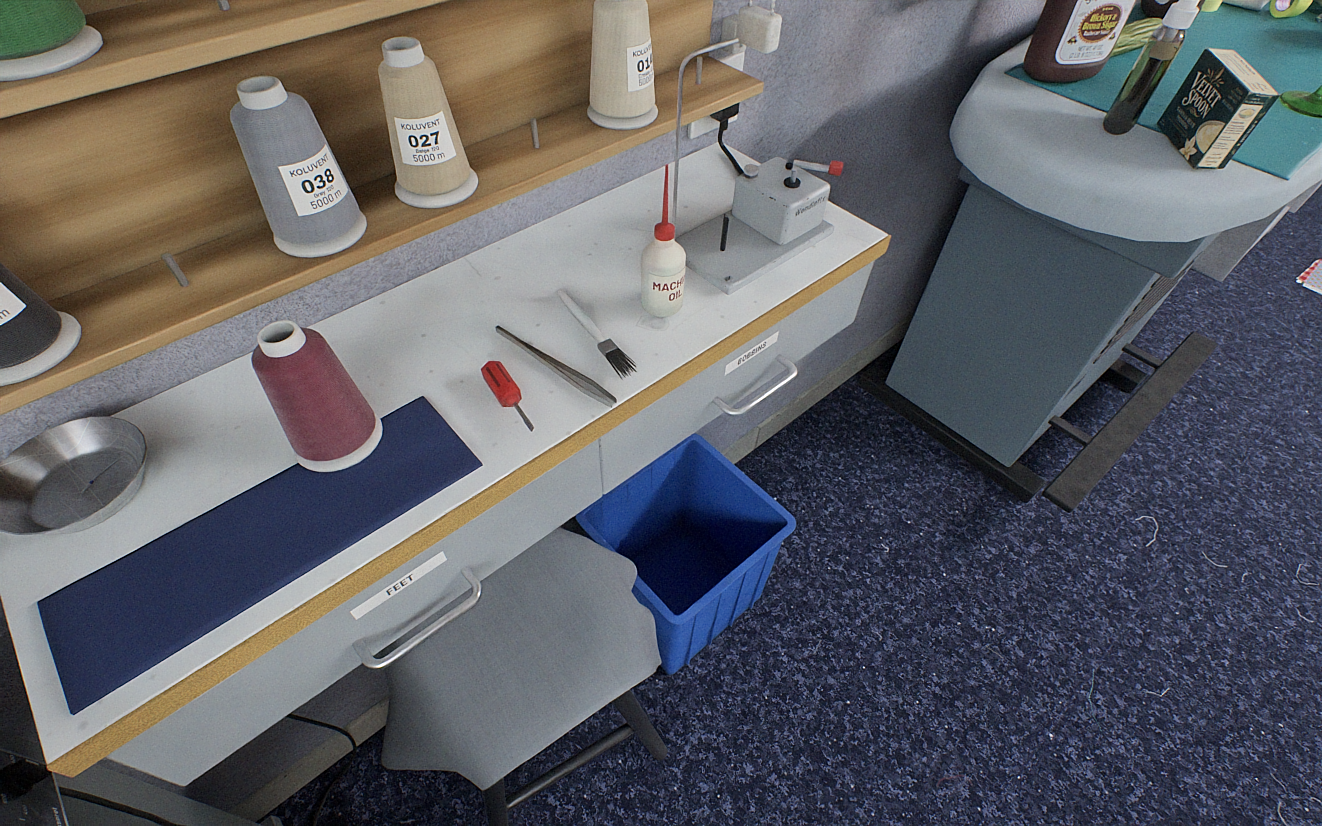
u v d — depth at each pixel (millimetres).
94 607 456
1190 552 1474
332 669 533
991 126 828
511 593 908
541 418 572
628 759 1194
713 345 632
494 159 609
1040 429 1498
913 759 1200
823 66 928
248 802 1074
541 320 650
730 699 1262
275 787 1098
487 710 805
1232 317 1974
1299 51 982
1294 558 1468
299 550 485
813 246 732
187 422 564
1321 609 1393
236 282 494
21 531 470
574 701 817
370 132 558
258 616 457
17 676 662
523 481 549
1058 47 858
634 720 1039
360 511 506
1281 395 1778
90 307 475
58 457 527
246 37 392
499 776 775
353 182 574
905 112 1157
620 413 587
